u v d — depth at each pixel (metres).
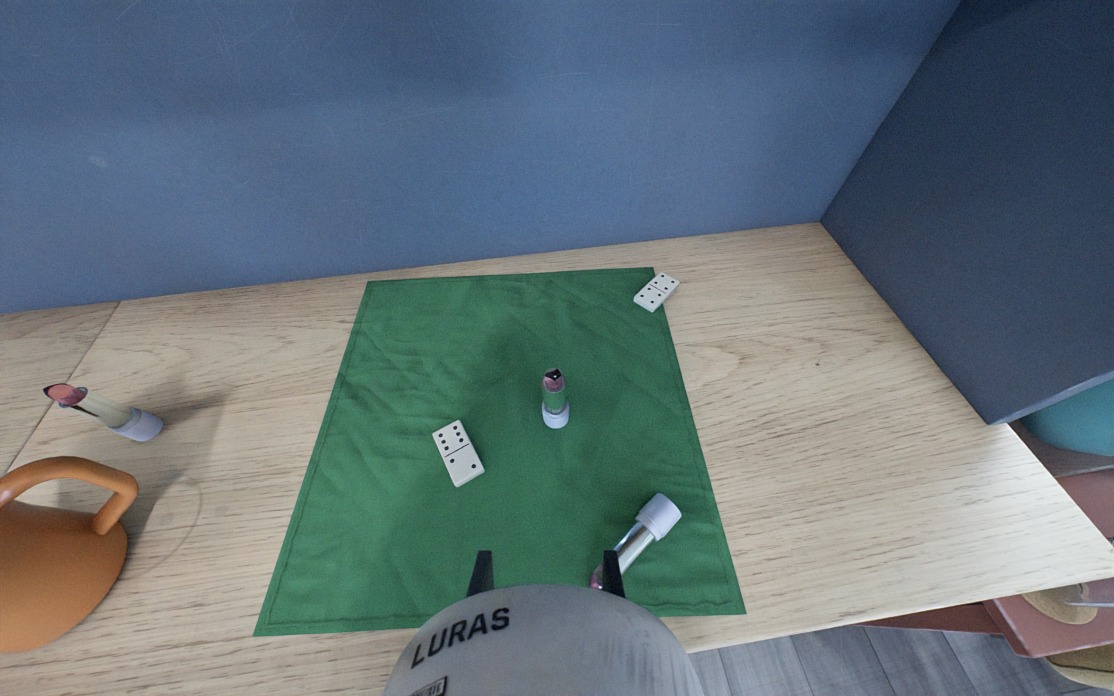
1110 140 0.224
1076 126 0.236
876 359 0.342
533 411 0.320
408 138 0.311
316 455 0.303
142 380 0.347
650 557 0.258
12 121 0.266
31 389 0.344
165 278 0.388
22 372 0.355
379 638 0.237
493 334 0.366
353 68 0.268
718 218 0.424
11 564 0.208
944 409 0.314
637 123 0.327
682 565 0.254
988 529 0.263
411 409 0.323
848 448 0.297
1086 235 0.238
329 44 0.256
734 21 0.277
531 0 0.252
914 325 0.352
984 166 0.285
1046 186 0.253
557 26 0.265
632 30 0.273
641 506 0.276
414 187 0.346
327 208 0.351
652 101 0.314
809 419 0.311
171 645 0.237
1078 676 0.708
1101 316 0.236
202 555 0.265
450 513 0.276
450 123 0.306
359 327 0.375
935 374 0.332
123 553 0.261
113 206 0.323
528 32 0.265
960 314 0.313
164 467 0.301
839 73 0.316
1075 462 0.541
